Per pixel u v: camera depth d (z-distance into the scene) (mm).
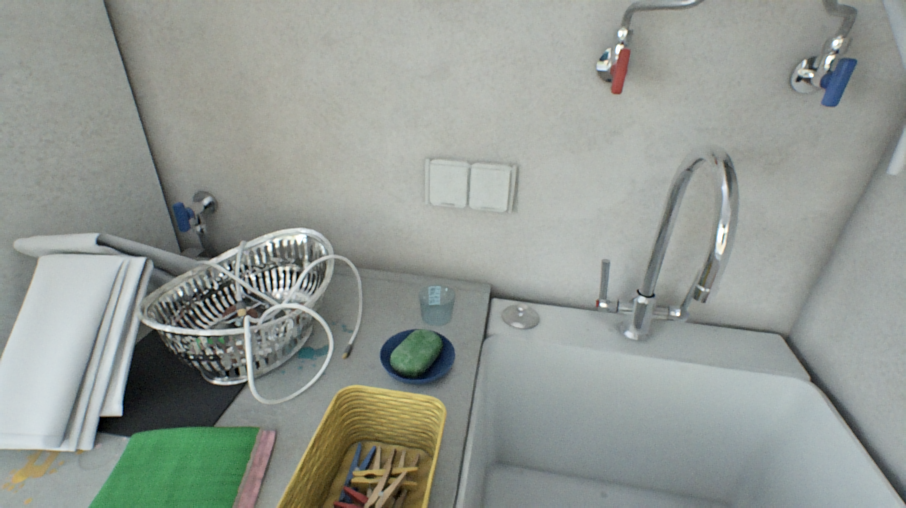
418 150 785
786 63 638
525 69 695
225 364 629
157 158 879
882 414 623
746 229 759
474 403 658
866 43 614
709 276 523
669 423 808
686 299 761
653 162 731
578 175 761
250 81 775
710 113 684
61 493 505
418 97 742
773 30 623
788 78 646
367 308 810
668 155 722
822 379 742
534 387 823
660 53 656
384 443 565
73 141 716
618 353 763
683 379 764
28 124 651
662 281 830
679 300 843
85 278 593
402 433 556
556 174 766
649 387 782
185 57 774
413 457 553
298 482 444
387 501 479
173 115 830
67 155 709
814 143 681
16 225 650
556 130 731
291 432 581
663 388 778
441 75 719
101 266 599
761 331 846
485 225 834
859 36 611
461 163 774
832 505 647
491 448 899
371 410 549
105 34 750
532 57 686
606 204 777
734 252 781
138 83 811
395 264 908
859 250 695
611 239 806
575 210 791
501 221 824
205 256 971
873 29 606
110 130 776
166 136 853
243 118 810
